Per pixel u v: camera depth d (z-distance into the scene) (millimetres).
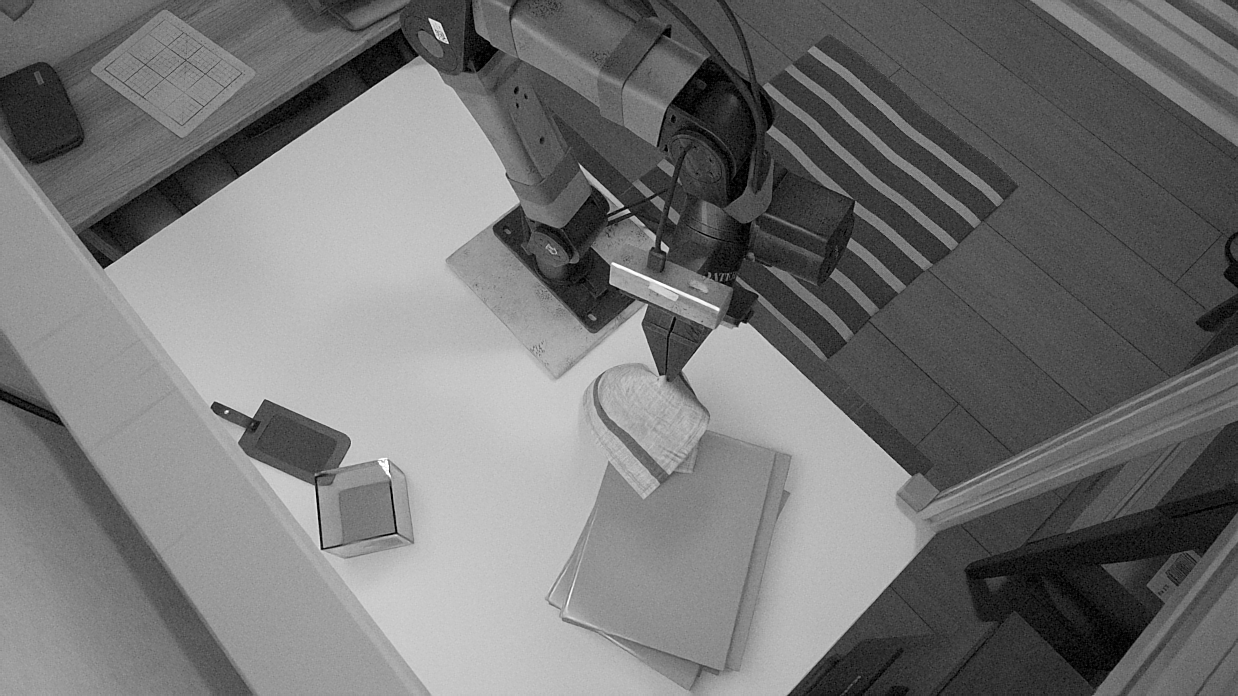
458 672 826
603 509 842
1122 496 1289
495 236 997
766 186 594
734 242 644
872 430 925
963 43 2030
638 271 591
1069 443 594
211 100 1400
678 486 851
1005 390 1695
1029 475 675
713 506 844
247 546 249
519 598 852
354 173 1042
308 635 239
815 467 906
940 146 1911
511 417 925
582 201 828
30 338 273
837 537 878
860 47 2022
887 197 1861
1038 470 648
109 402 265
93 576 918
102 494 1107
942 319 1754
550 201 794
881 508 890
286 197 1028
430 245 1004
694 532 834
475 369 945
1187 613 277
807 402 934
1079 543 1151
